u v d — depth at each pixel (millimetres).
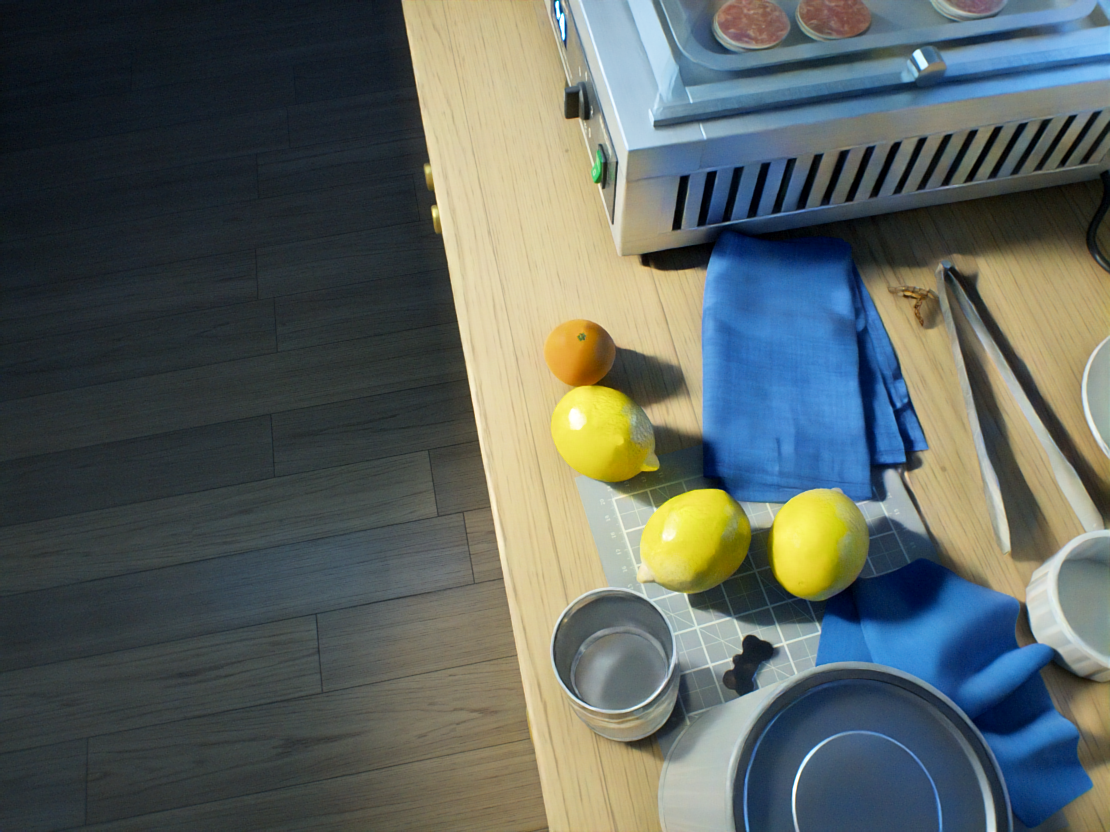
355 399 1696
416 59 826
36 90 2094
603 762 545
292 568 1546
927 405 652
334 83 2080
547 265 715
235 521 1588
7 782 1393
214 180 1952
